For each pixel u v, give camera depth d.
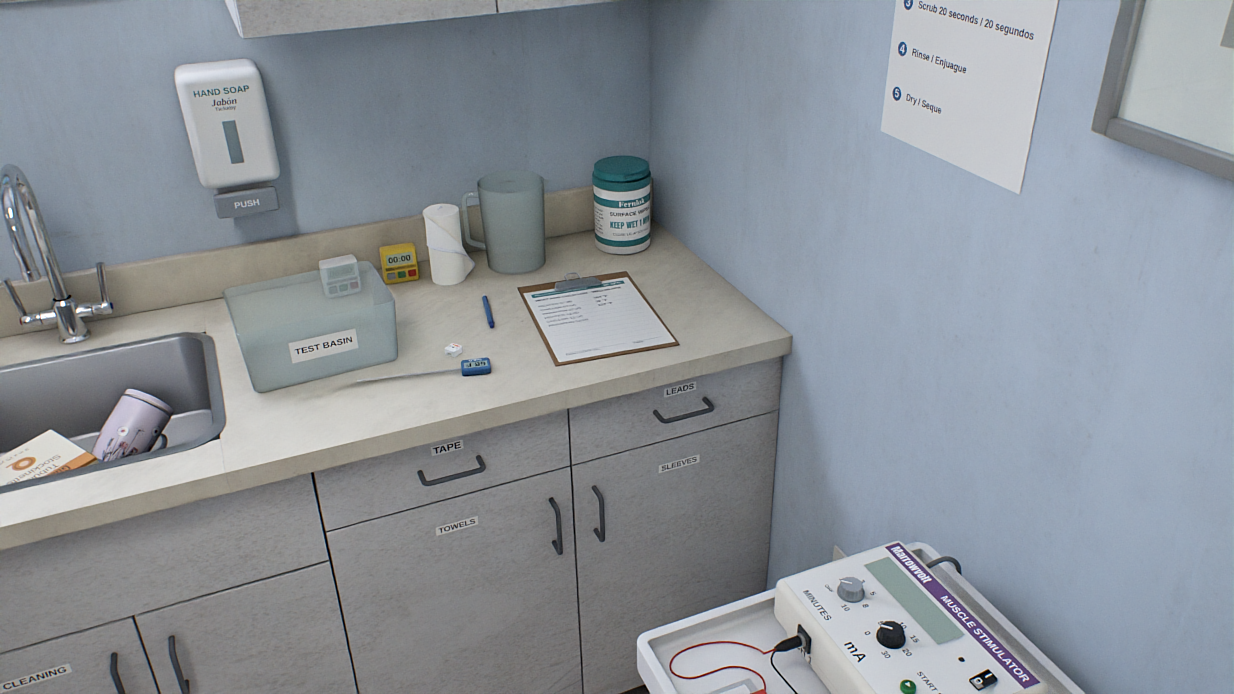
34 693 1.556
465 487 1.704
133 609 1.559
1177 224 1.031
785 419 1.905
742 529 2.030
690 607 2.075
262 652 1.692
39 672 1.542
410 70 1.946
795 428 1.876
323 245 2.015
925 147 1.362
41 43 1.688
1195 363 1.046
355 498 1.626
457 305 1.937
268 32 1.519
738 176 1.874
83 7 1.688
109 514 1.442
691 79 1.970
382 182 2.024
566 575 1.893
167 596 1.573
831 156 1.577
